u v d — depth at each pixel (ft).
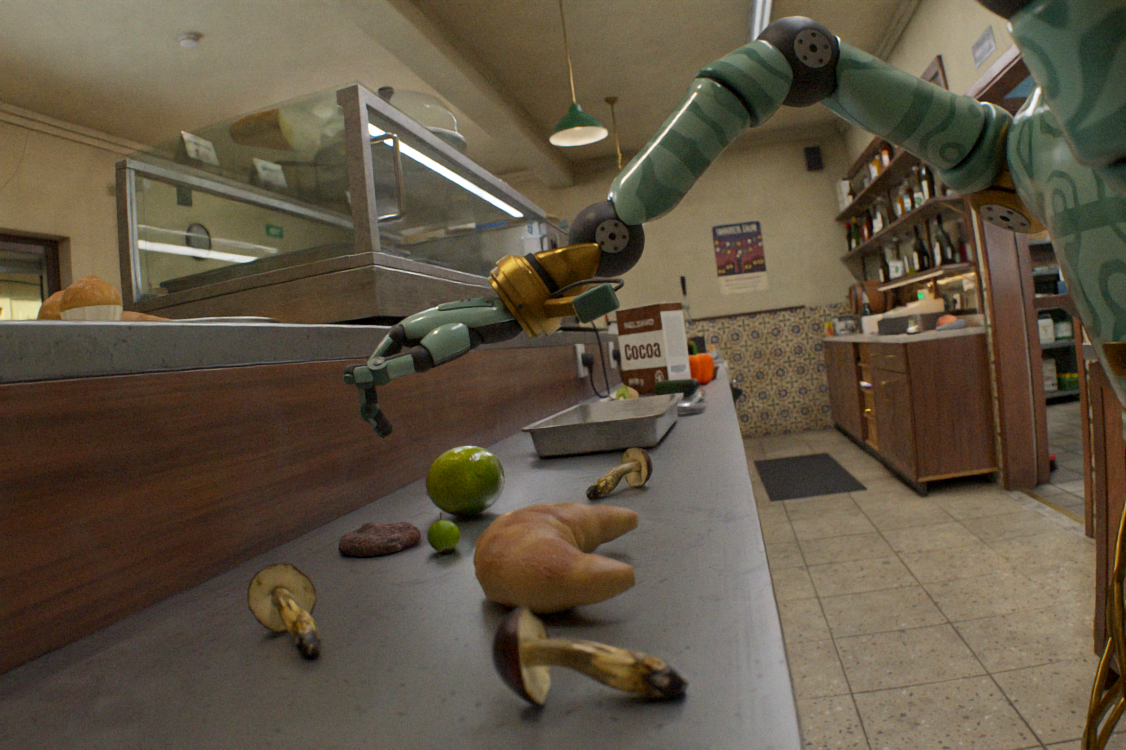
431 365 1.629
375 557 1.613
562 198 24.203
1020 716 5.057
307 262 2.842
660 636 0.974
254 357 1.826
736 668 0.837
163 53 11.318
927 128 1.755
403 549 1.665
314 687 0.907
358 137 2.631
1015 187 1.662
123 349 1.358
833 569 9.647
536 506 1.350
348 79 14.359
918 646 6.788
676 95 18.297
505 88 16.345
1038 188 1.487
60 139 12.981
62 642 1.090
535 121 19.135
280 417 1.914
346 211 4.815
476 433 3.472
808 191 22.702
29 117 11.962
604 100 18.110
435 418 3.001
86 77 11.365
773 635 0.917
